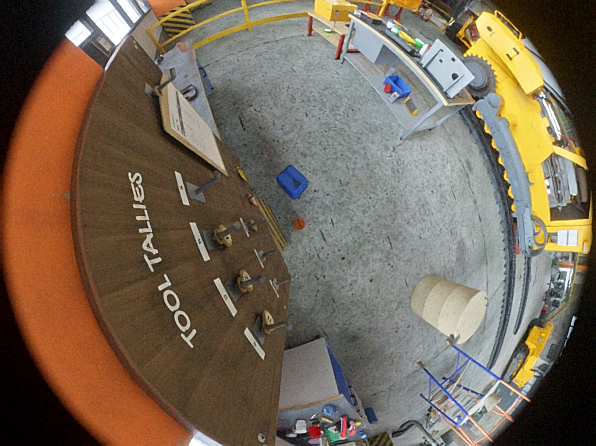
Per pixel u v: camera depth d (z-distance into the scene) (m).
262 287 0.327
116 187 0.081
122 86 0.080
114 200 0.077
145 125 0.130
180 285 0.121
